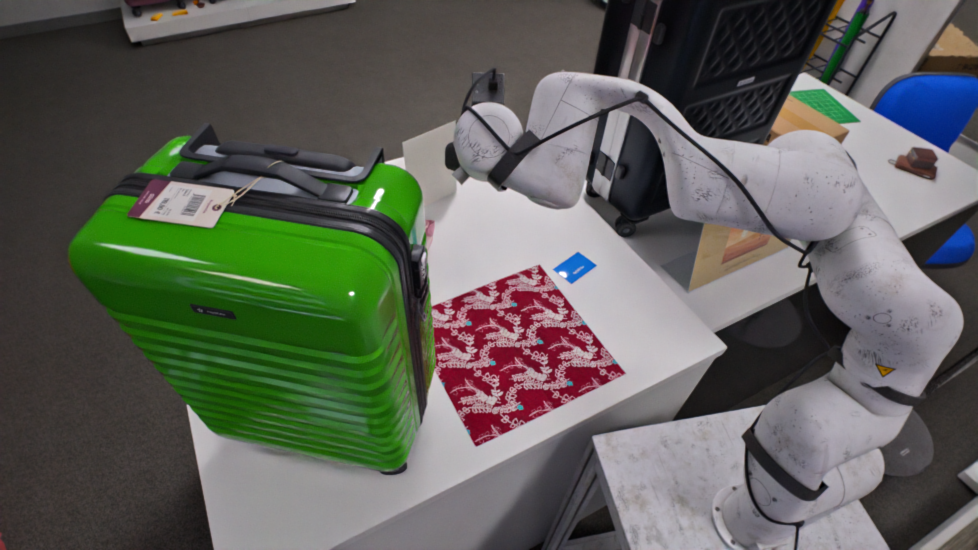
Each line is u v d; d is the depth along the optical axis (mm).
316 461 922
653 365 1062
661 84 1061
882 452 1977
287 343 574
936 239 1676
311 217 548
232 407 738
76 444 1944
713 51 1014
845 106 1856
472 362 1057
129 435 1971
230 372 658
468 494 992
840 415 584
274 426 772
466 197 1381
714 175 502
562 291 1182
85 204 2780
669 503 930
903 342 511
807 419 588
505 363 1057
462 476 911
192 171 596
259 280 507
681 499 935
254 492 886
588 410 995
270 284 506
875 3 3035
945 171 1626
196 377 688
